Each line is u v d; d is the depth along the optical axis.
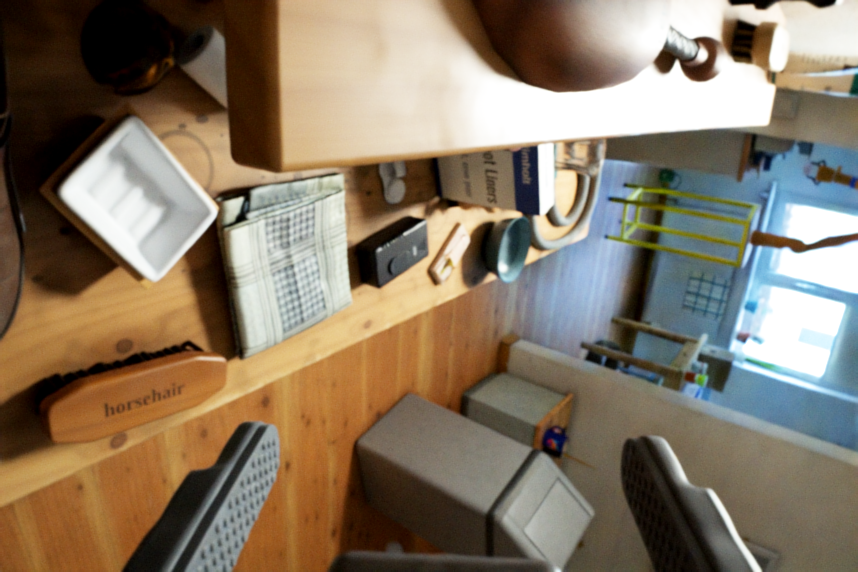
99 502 1.313
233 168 0.552
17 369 0.431
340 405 1.993
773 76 0.752
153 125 0.475
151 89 0.464
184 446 1.488
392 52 0.141
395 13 0.138
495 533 1.812
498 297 2.822
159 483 1.450
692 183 4.770
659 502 0.139
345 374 1.969
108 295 0.483
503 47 0.175
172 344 0.549
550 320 3.528
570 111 0.238
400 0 0.138
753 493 2.397
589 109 0.254
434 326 2.381
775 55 0.486
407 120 0.153
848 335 4.392
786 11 0.759
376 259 0.720
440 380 2.554
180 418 0.579
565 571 3.157
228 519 0.134
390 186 0.738
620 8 0.187
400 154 0.154
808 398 4.638
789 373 4.780
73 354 0.469
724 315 4.900
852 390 4.484
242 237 0.549
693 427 2.491
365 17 0.130
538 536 1.809
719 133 2.685
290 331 0.643
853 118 1.826
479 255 1.012
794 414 4.742
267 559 1.890
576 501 1.955
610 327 4.763
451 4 0.155
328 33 0.123
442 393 2.603
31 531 1.178
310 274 0.651
